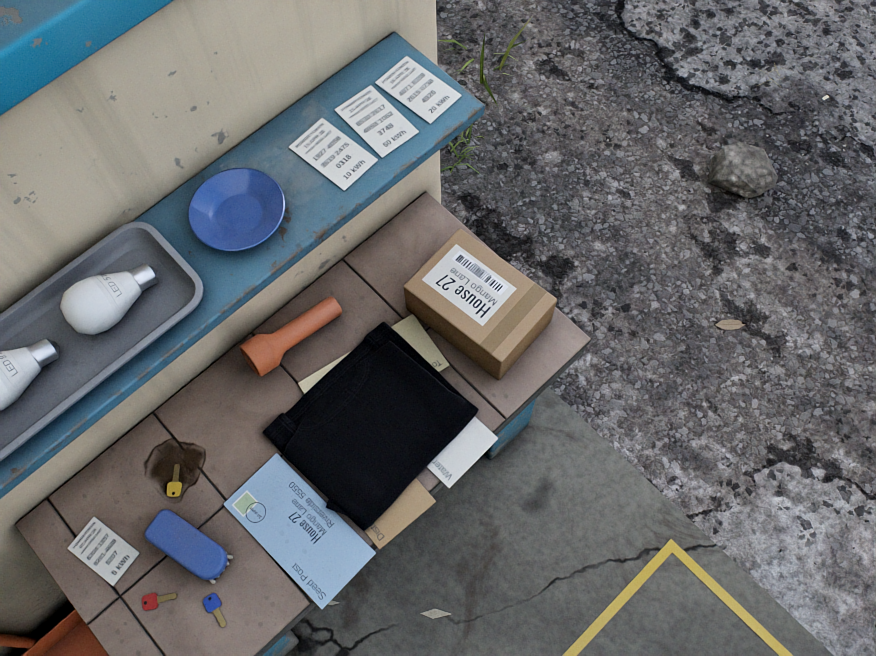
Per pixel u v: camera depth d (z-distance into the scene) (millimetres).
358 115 1005
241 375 1321
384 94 1021
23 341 890
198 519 1229
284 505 1232
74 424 854
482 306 1270
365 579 1630
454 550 1650
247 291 914
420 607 1606
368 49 1056
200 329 896
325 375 1310
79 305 841
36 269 898
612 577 1623
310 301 1373
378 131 995
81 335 891
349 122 1001
